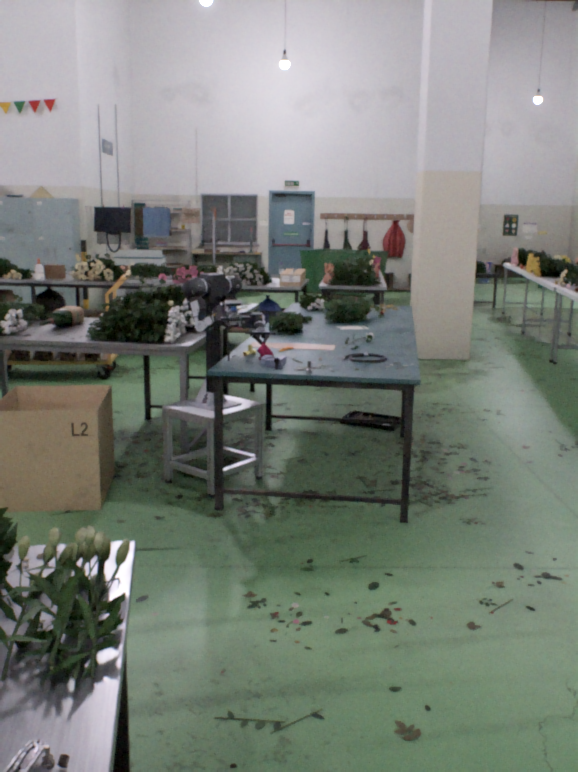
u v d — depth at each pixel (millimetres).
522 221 21695
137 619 3003
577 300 7288
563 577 3409
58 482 4056
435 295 8461
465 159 8156
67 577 1558
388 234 16468
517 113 21070
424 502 4285
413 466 4905
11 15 11495
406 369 4050
